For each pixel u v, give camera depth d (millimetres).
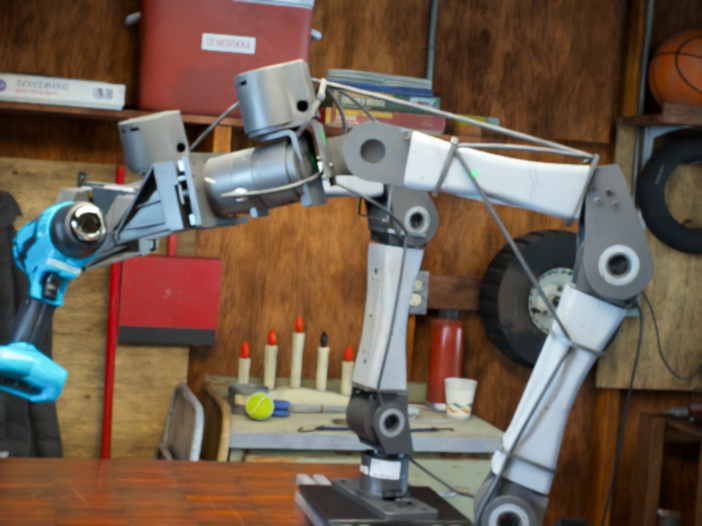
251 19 3133
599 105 3674
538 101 3632
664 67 3511
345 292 3651
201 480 2066
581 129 3668
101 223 1381
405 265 1766
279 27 3148
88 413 3407
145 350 3428
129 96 3376
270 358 3434
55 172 3339
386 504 1762
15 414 3248
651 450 3660
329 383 3549
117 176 3261
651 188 3643
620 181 1256
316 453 3133
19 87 2992
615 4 3661
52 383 1369
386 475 1781
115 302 3260
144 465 2140
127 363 3420
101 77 3356
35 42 3312
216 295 3404
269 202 1309
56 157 3443
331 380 3550
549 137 3648
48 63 3324
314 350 3645
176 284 3375
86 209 1365
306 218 3609
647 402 3890
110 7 3347
